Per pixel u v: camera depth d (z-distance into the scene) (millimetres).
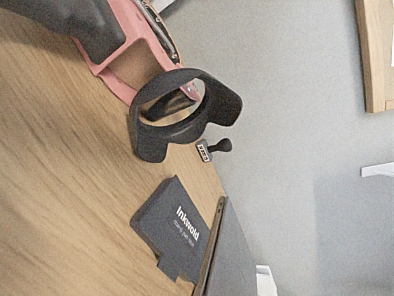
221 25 228
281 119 267
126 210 109
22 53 71
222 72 264
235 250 249
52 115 79
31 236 58
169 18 246
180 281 133
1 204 52
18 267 51
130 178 122
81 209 81
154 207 114
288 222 367
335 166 269
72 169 83
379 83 182
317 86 224
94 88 111
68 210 74
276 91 249
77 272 68
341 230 327
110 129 117
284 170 309
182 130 184
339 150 255
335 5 172
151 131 156
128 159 126
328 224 331
